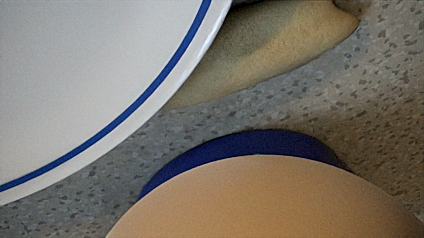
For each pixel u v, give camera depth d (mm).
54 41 220
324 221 69
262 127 285
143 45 221
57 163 243
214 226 70
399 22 261
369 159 317
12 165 243
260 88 269
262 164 78
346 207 72
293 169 77
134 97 231
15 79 227
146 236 73
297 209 70
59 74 227
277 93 273
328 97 282
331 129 296
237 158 82
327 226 69
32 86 229
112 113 234
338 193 74
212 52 235
